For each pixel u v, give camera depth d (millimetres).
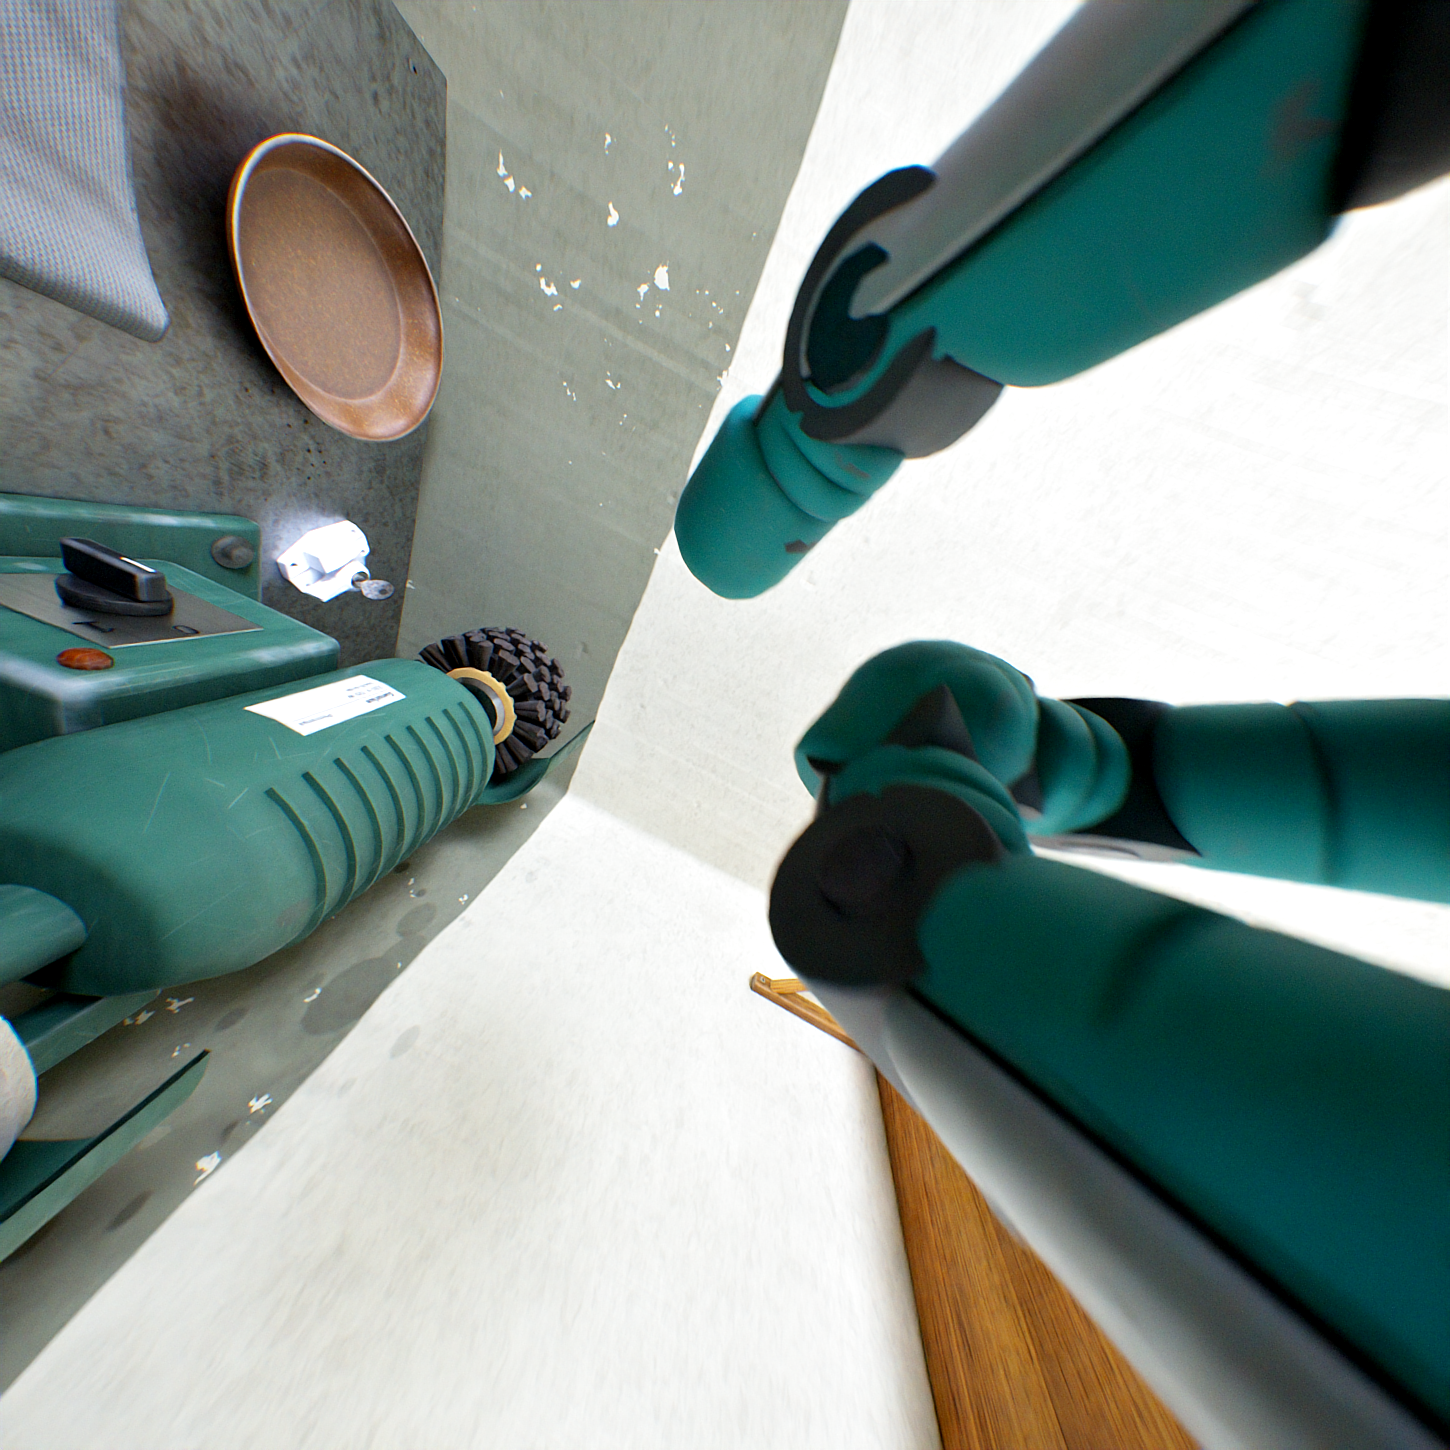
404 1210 296
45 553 294
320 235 346
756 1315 325
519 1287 292
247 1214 281
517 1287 292
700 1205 349
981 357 54
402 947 398
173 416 322
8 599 254
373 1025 353
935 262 52
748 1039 457
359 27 340
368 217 361
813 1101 439
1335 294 358
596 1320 296
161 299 302
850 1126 438
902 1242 391
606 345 432
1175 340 372
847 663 489
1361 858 64
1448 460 378
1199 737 71
